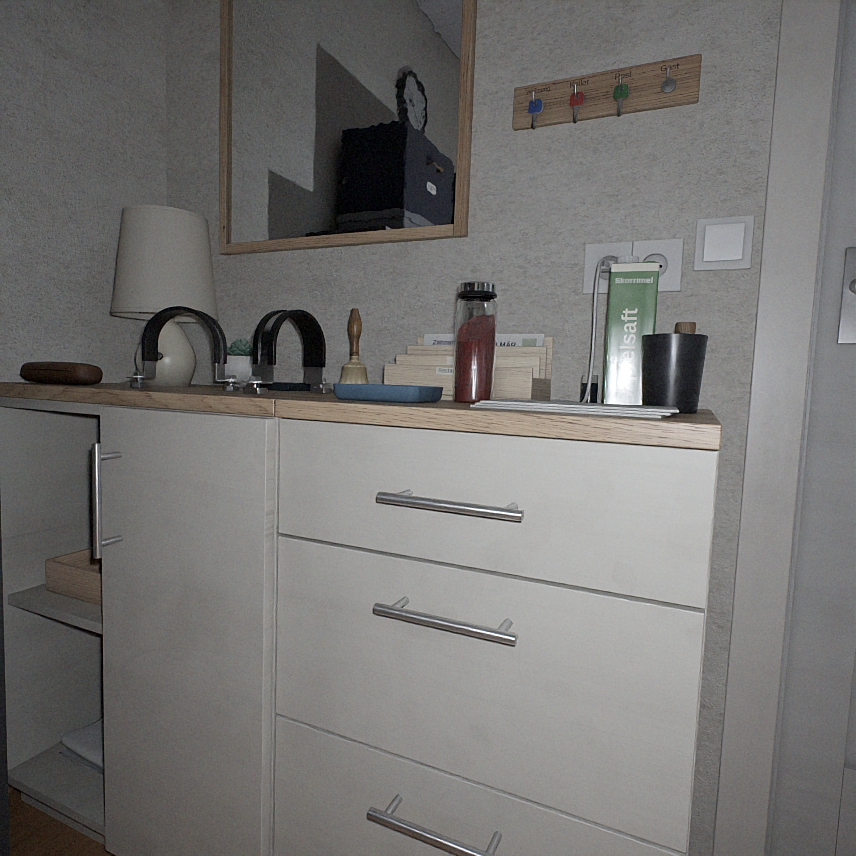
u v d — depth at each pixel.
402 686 0.710
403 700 0.710
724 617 0.947
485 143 1.068
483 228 1.079
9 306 1.109
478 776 0.674
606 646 0.602
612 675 0.602
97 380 1.040
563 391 1.035
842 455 0.930
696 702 0.569
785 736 0.988
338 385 0.797
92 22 1.219
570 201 1.010
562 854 0.636
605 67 0.973
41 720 1.150
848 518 0.932
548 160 1.022
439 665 0.686
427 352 1.017
